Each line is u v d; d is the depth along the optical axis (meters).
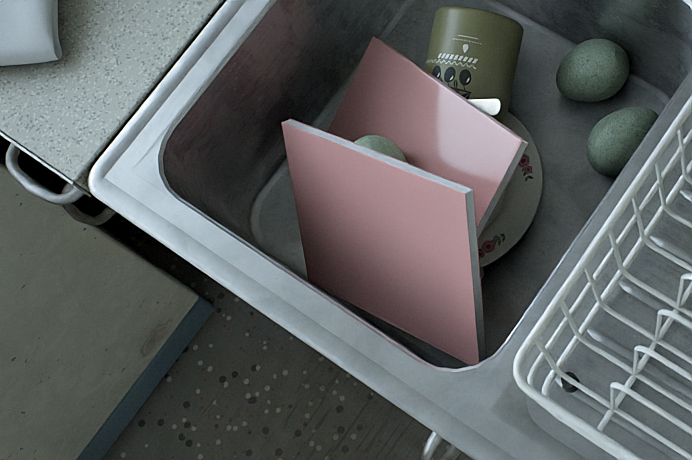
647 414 0.817
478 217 0.934
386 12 1.135
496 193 0.929
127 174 0.935
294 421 1.728
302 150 0.973
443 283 0.908
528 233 1.053
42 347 1.439
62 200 1.059
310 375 1.750
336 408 1.726
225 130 1.008
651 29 0.998
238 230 1.050
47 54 0.963
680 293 0.784
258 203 1.100
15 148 1.085
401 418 1.708
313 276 1.050
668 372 0.825
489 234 1.040
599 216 0.867
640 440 0.811
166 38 0.973
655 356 0.730
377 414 1.715
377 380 0.844
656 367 0.826
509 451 0.815
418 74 1.006
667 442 0.783
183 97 0.953
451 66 1.003
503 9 1.138
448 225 0.871
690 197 0.867
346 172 0.939
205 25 0.978
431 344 0.958
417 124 0.998
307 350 1.764
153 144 0.941
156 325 1.652
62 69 0.976
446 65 1.005
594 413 0.822
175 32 0.974
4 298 1.324
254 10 0.973
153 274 1.573
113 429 1.703
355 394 1.730
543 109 1.095
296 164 0.989
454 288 0.901
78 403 1.581
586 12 1.045
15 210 1.261
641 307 0.845
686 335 0.833
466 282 0.886
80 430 1.623
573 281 0.727
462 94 1.000
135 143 0.944
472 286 0.883
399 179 0.891
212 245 0.902
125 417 1.715
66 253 1.381
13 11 0.966
